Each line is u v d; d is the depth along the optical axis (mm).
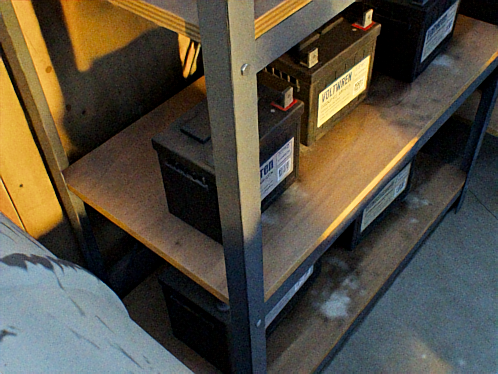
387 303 1433
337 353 1344
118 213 929
